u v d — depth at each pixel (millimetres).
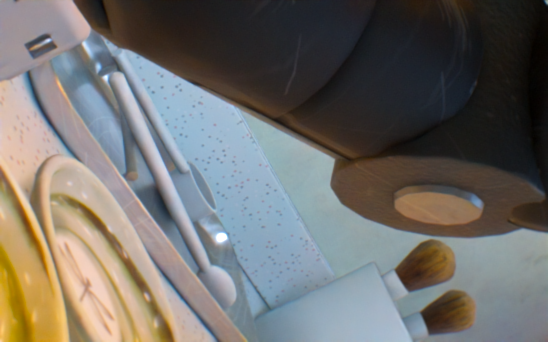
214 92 52
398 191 57
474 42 54
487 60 55
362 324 503
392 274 523
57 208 279
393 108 51
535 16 59
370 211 62
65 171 278
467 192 55
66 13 226
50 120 345
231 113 547
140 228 380
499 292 711
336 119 51
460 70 52
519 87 55
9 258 211
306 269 622
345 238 638
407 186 56
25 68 230
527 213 56
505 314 728
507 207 57
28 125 321
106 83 466
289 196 599
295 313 523
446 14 52
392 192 58
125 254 307
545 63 55
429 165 53
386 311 504
